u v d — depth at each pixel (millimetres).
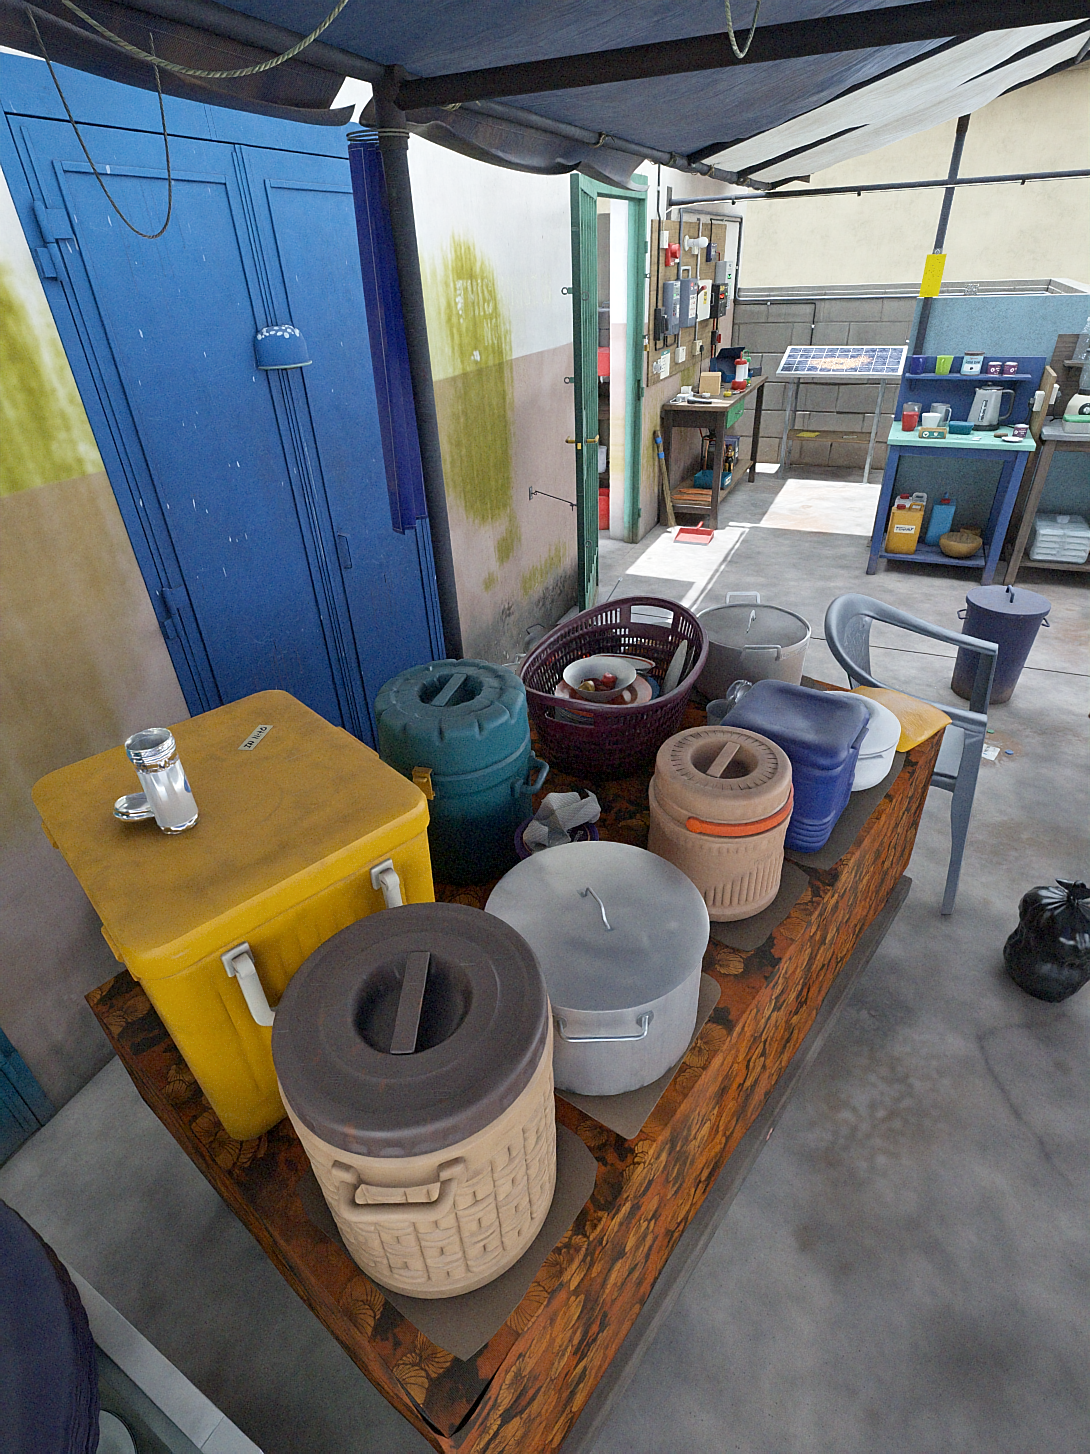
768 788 1213
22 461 1483
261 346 1932
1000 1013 1961
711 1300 1450
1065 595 4214
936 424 4266
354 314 2253
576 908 1085
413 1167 701
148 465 1723
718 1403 1320
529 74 1258
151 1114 1818
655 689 1943
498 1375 813
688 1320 1425
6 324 1412
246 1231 1587
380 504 2537
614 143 2272
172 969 819
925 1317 1414
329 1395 1351
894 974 2079
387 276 1536
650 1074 1058
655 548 5157
